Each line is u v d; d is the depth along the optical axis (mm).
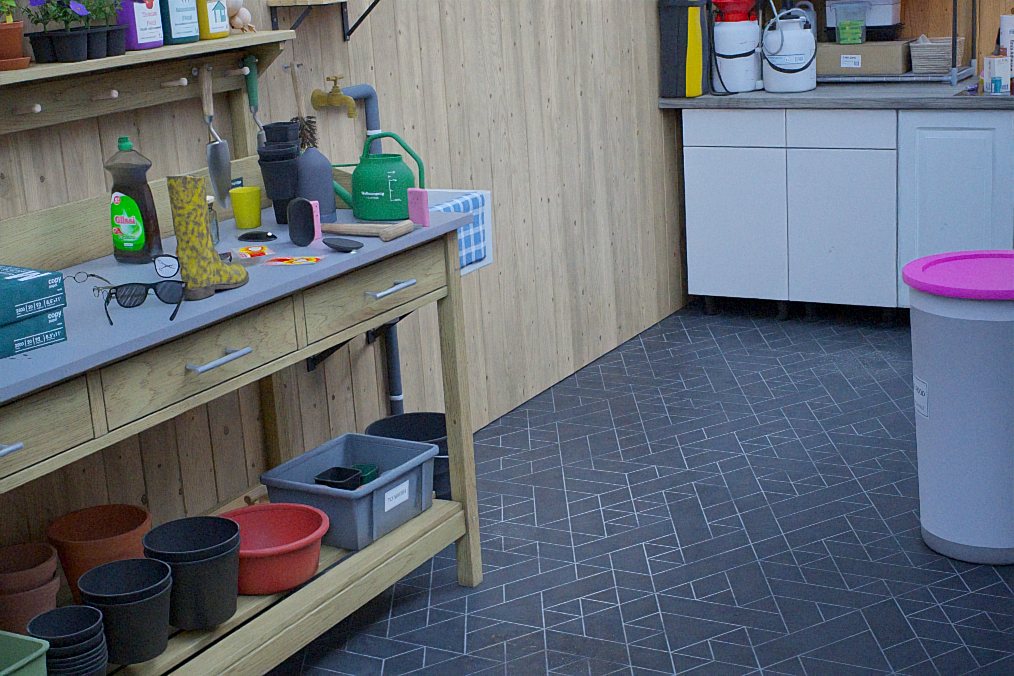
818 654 3458
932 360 3790
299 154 3718
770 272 6130
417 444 3835
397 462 3875
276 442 4122
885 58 6043
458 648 3599
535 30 5261
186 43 3587
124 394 2795
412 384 4755
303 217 3435
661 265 6308
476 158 4987
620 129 5887
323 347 3308
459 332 3768
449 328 3756
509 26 5108
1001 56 5625
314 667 3552
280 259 3312
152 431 3761
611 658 3502
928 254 5802
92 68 3256
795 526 4173
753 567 3933
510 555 4106
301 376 4263
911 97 5665
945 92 5726
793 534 4122
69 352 2680
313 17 4193
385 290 3424
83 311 2975
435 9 4714
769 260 6119
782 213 6043
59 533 3368
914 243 5817
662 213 6280
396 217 3680
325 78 4260
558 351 5577
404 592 3921
